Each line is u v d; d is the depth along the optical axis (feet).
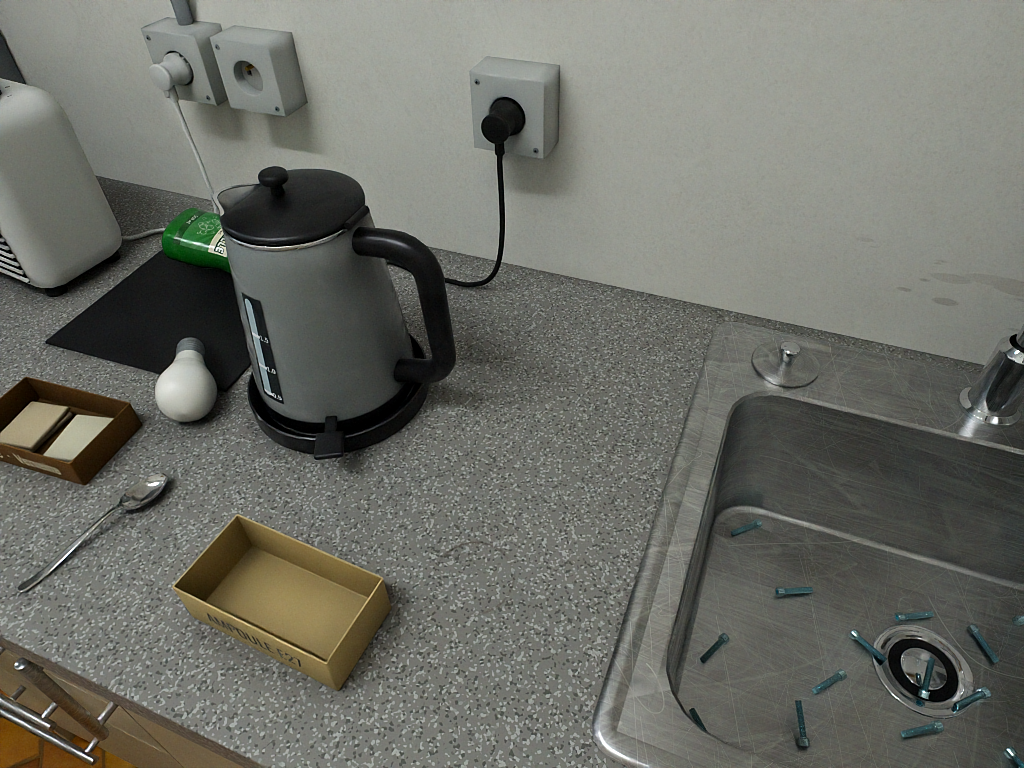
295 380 2.043
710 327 2.586
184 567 1.912
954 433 2.177
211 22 2.707
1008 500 2.235
